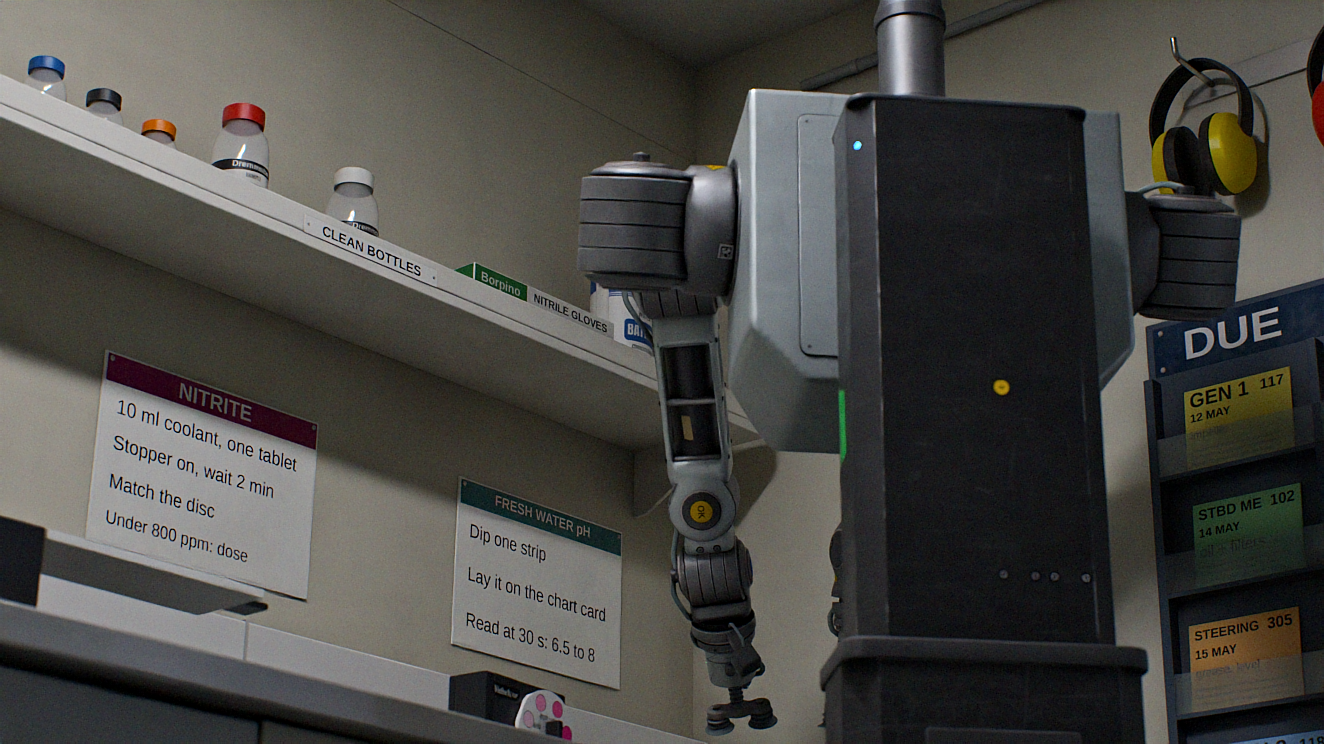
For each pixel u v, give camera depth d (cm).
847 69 313.6
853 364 181.5
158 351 247.6
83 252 243.0
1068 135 189.3
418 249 282.1
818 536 295.8
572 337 273.5
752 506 304.5
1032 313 182.9
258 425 255.4
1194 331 267.2
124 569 182.6
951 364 180.5
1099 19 290.4
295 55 273.8
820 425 200.7
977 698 169.3
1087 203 189.2
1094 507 178.0
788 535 299.1
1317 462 250.0
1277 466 255.3
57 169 227.9
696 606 252.4
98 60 250.7
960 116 188.7
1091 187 201.0
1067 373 181.4
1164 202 208.7
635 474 302.9
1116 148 202.7
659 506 305.7
